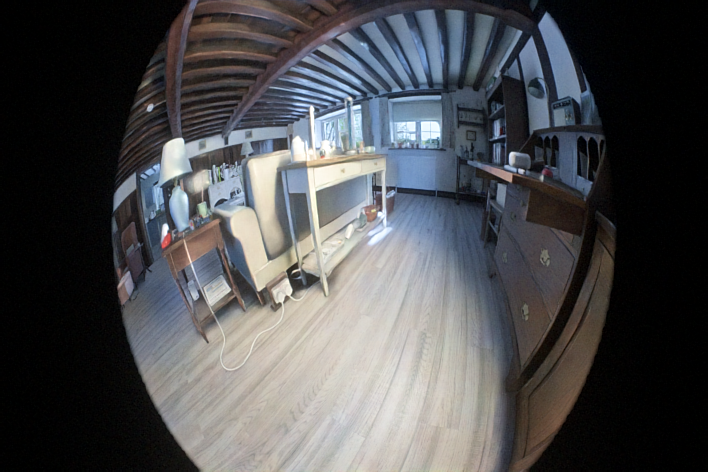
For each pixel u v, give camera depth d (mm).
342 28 1012
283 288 1031
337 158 1032
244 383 508
